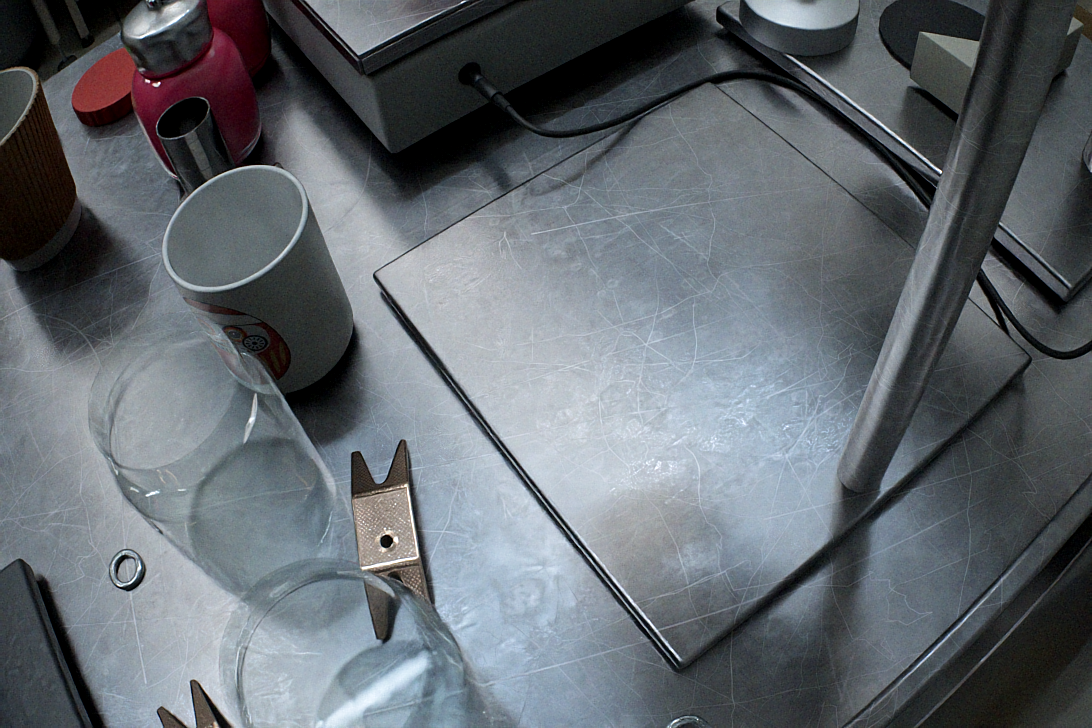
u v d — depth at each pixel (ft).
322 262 1.364
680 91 1.813
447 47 1.621
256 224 1.457
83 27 7.108
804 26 1.753
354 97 1.722
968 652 3.577
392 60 1.567
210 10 1.741
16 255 1.658
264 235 1.482
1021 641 2.762
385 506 1.331
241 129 1.729
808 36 1.764
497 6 1.628
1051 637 2.082
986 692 2.335
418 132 1.725
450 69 1.663
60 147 1.664
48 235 1.680
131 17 1.506
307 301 1.346
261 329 1.317
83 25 7.093
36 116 1.510
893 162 1.703
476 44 1.658
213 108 1.634
